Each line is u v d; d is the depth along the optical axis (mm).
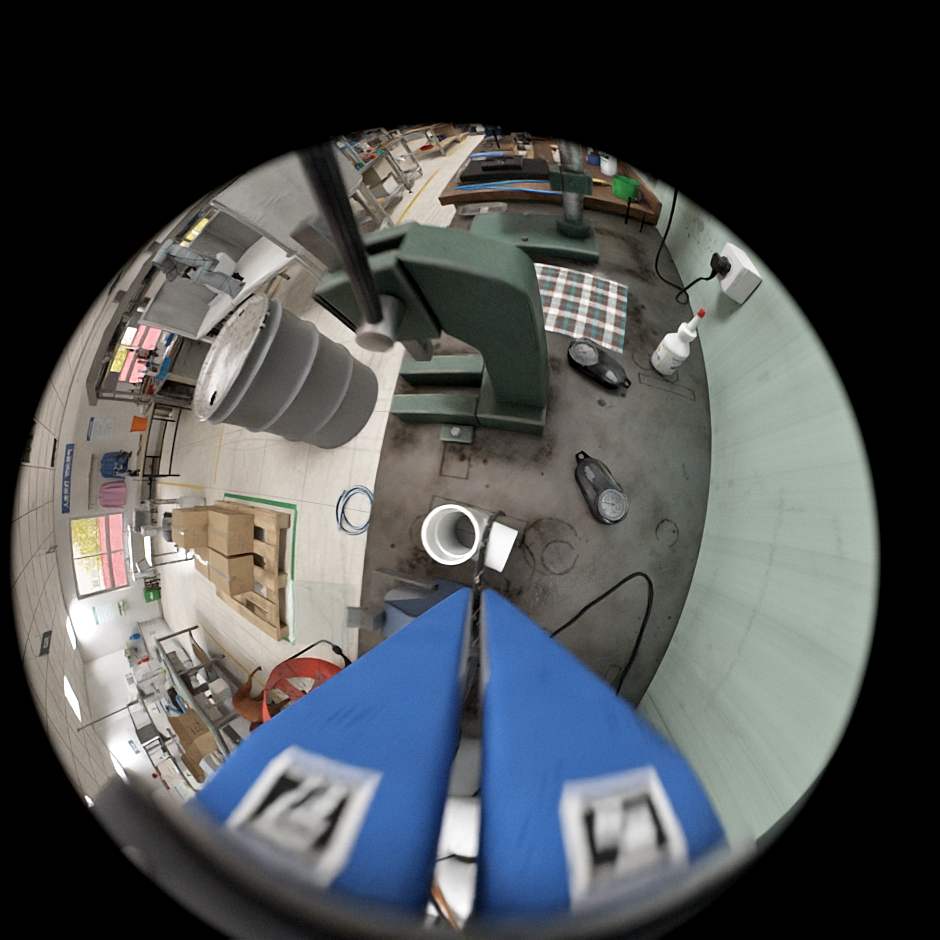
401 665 67
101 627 2075
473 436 428
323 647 1723
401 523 501
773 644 121
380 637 557
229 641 2334
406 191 815
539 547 428
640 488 355
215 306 873
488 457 432
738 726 130
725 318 125
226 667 2540
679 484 327
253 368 604
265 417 857
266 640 1994
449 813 229
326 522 1544
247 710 1507
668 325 253
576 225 188
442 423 441
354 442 1404
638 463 349
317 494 1540
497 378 279
